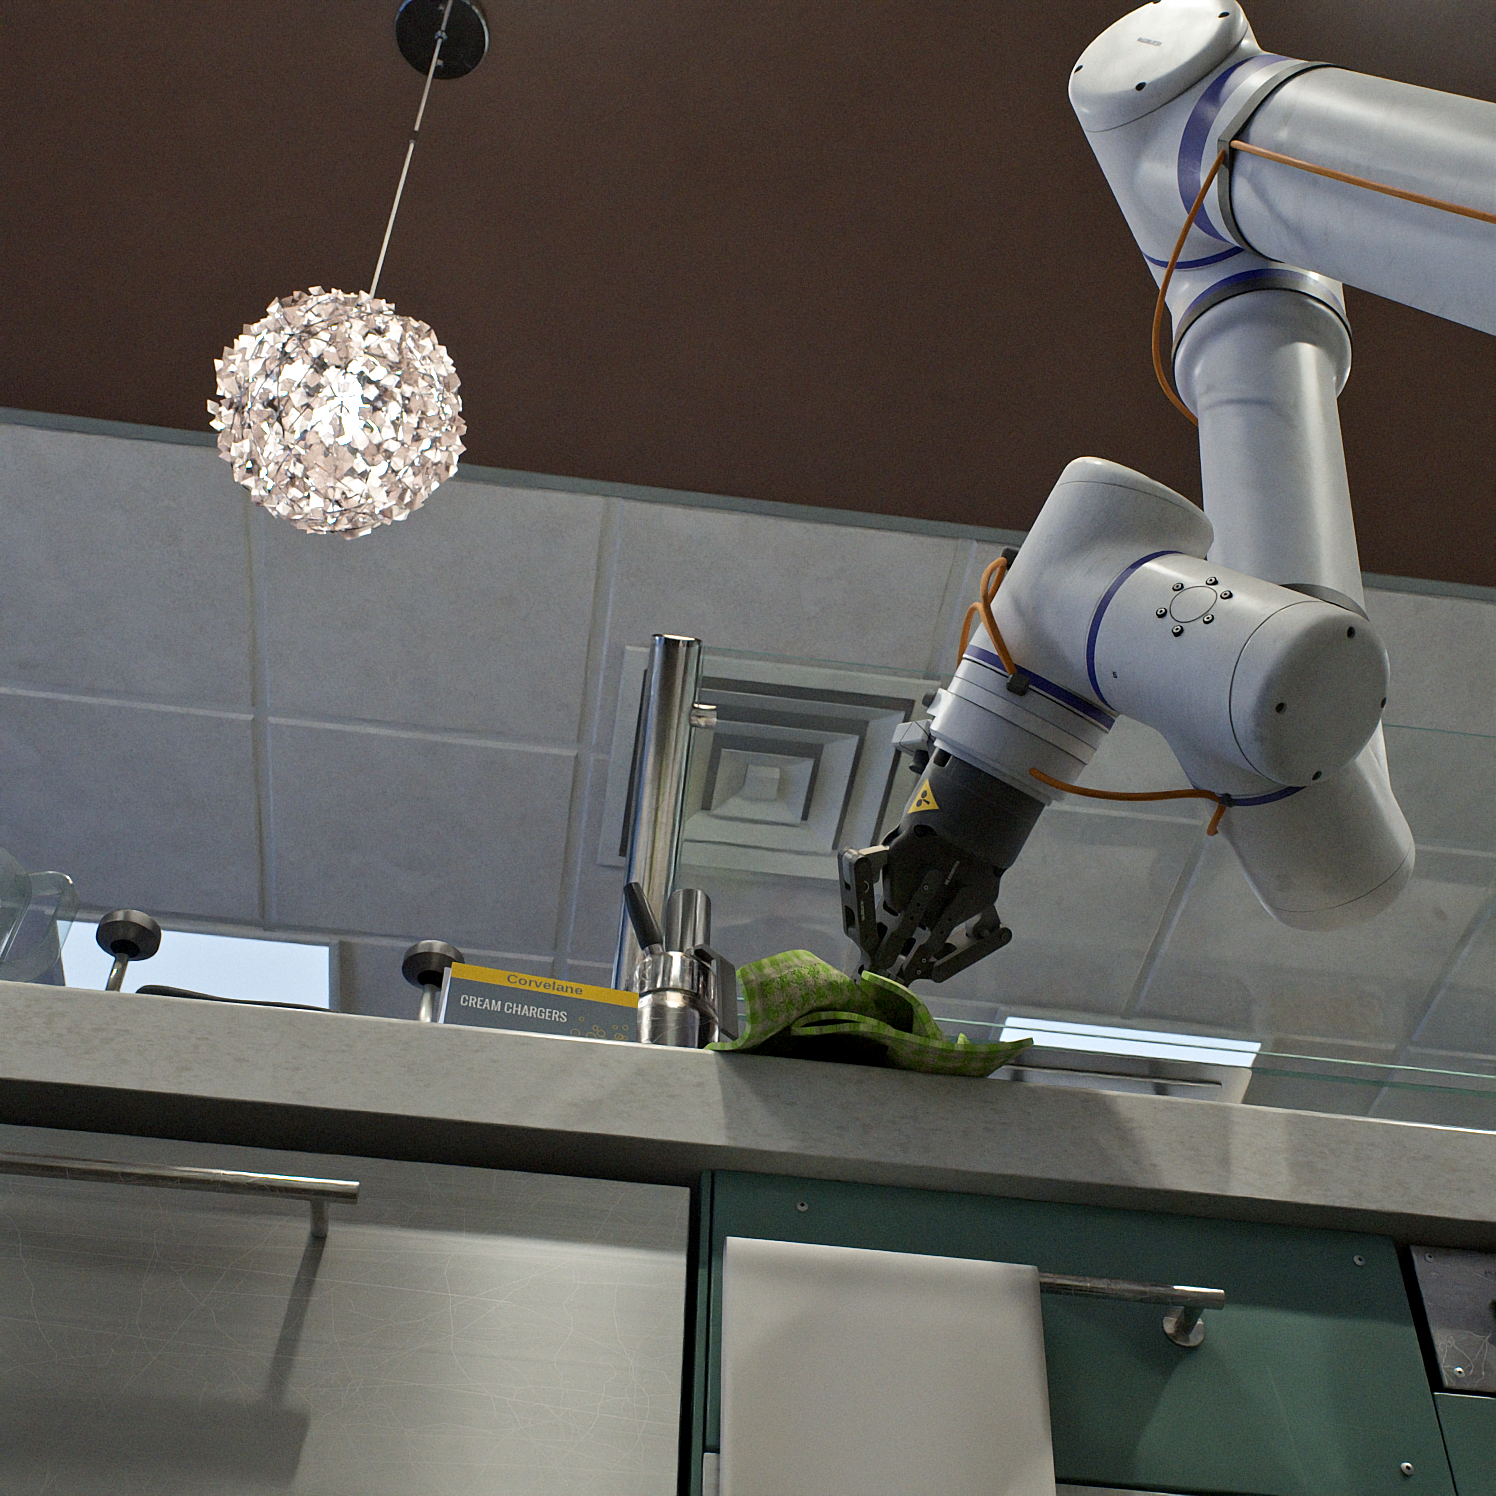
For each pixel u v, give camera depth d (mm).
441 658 3763
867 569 3598
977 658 1240
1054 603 1211
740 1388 1018
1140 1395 1091
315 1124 1135
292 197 3046
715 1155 1148
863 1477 995
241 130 2973
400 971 4389
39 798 4041
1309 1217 1178
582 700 3834
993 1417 1025
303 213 3064
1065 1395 1085
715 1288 1102
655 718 1911
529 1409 1039
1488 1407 1115
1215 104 1437
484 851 4122
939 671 3768
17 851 4149
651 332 3194
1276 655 1082
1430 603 3627
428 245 3096
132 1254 1070
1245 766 1124
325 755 3942
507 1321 1071
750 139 2966
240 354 2149
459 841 4103
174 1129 1141
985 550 3563
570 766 3950
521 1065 1163
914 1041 1174
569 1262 1101
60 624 3724
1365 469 3349
